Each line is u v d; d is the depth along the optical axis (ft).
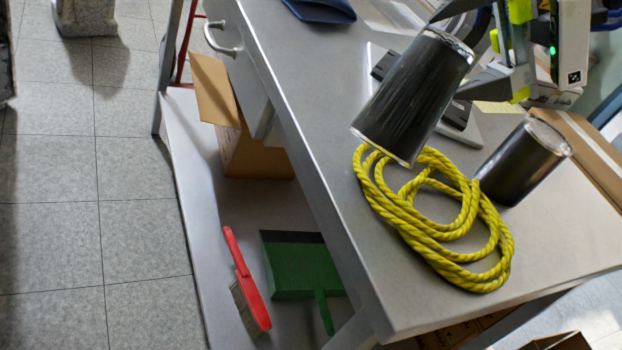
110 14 6.146
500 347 4.990
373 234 1.442
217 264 3.495
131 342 3.486
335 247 1.615
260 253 3.736
